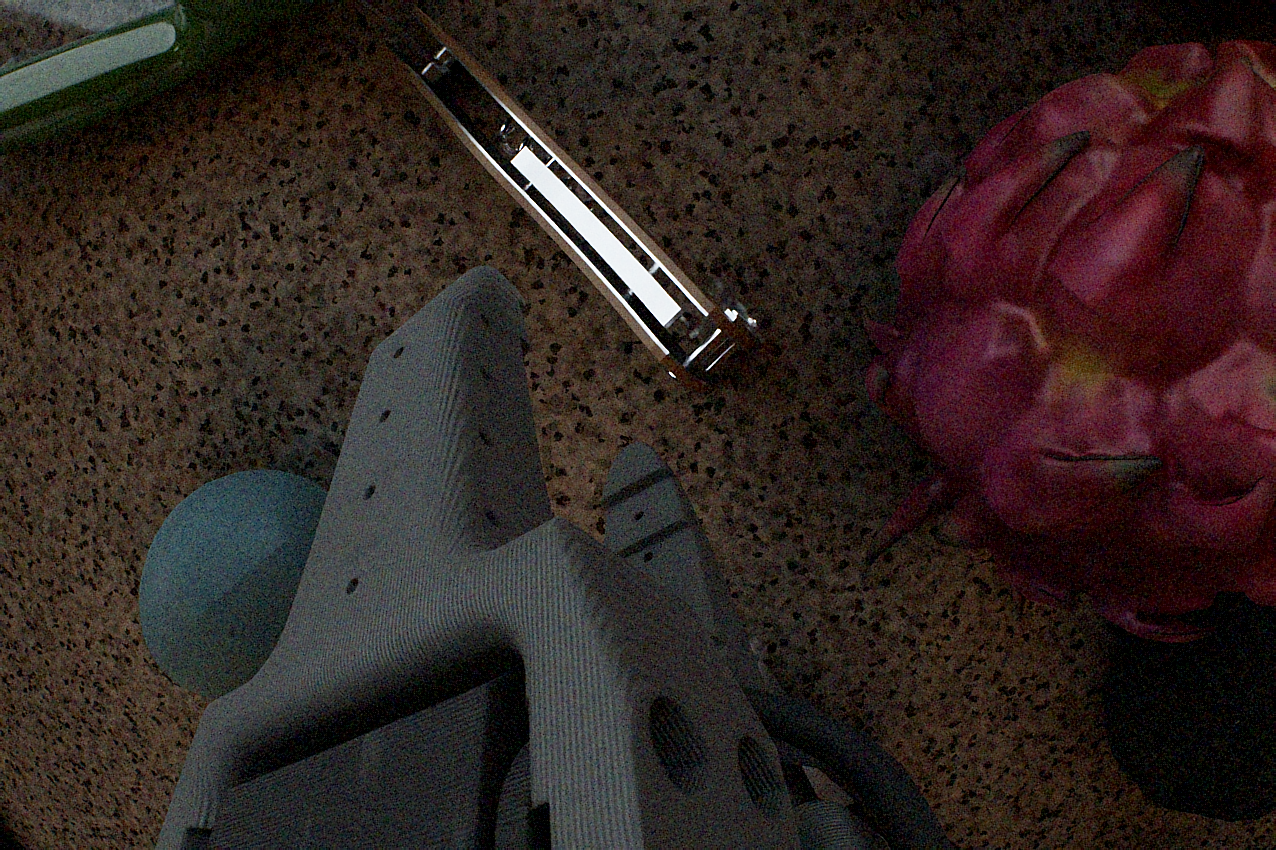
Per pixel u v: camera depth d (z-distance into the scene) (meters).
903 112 0.186
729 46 0.186
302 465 0.224
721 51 0.186
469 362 0.076
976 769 0.230
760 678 0.100
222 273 0.212
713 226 0.198
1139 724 0.187
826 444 0.209
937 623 0.218
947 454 0.142
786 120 0.189
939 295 0.147
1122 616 0.146
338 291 0.210
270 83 0.197
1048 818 0.233
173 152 0.204
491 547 0.058
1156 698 0.182
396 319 0.211
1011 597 0.214
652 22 0.186
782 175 0.193
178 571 0.174
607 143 0.195
